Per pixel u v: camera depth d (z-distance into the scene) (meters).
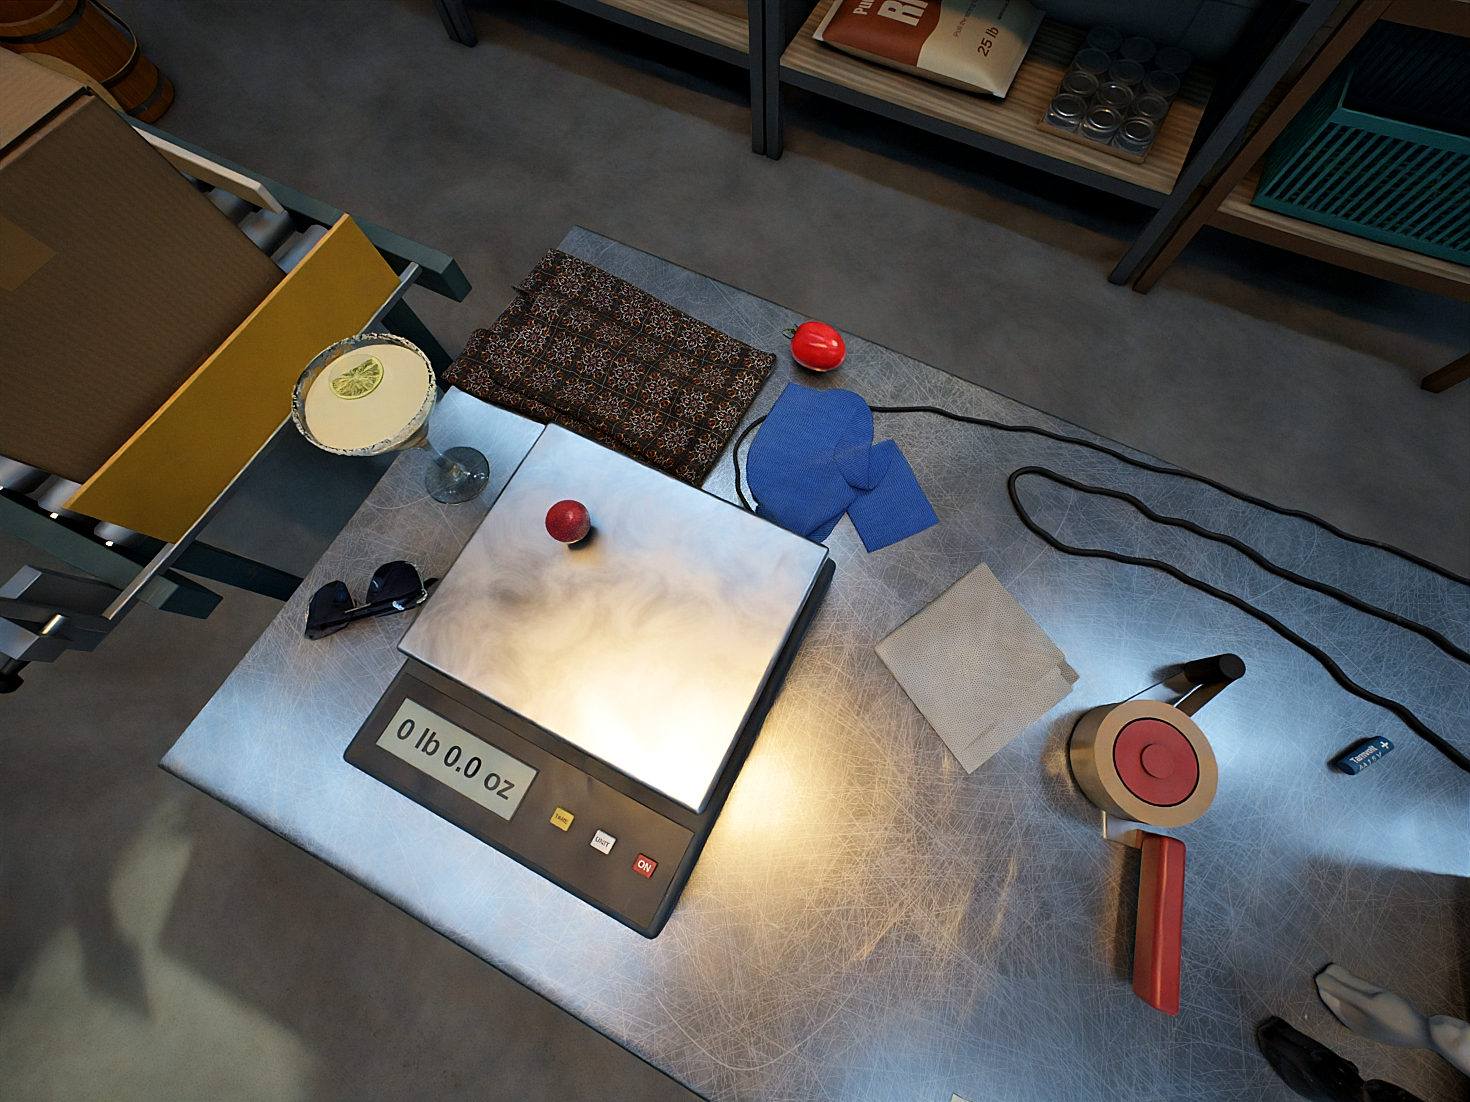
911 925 0.555
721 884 0.566
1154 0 1.576
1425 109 1.548
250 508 1.552
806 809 0.586
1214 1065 0.523
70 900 1.280
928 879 0.567
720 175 1.905
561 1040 1.194
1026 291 1.760
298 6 2.144
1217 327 1.719
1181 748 0.551
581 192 1.885
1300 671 0.626
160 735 1.378
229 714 0.616
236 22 2.115
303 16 2.129
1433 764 0.599
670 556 0.552
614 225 1.842
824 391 0.725
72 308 0.576
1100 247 1.810
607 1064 1.181
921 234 1.827
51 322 0.568
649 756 0.498
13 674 0.589
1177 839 0.539
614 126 1.974
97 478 0.590
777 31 1.580
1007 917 0.557
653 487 0.573
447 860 0.573
